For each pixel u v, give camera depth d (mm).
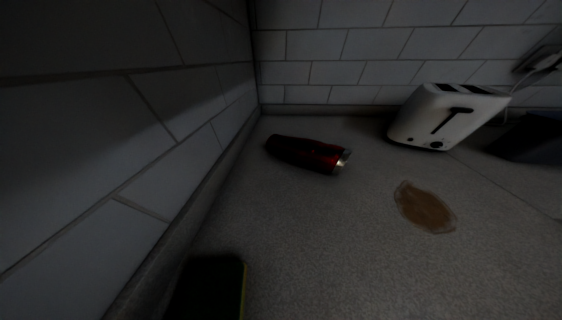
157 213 167
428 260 198
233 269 169
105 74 112
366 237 224
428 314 157
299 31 471
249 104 524
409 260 198
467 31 443
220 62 290
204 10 228
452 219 248
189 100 208
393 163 379
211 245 216
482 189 303
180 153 197
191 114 214
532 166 365
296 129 564
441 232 229
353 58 518
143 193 149
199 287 156
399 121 434
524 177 332
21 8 76
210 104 264
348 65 536
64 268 97
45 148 86
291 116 689
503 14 411
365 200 282
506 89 562
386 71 543
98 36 106
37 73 82
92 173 108
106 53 111
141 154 144
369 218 250
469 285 176
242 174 347
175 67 178
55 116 89
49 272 91
